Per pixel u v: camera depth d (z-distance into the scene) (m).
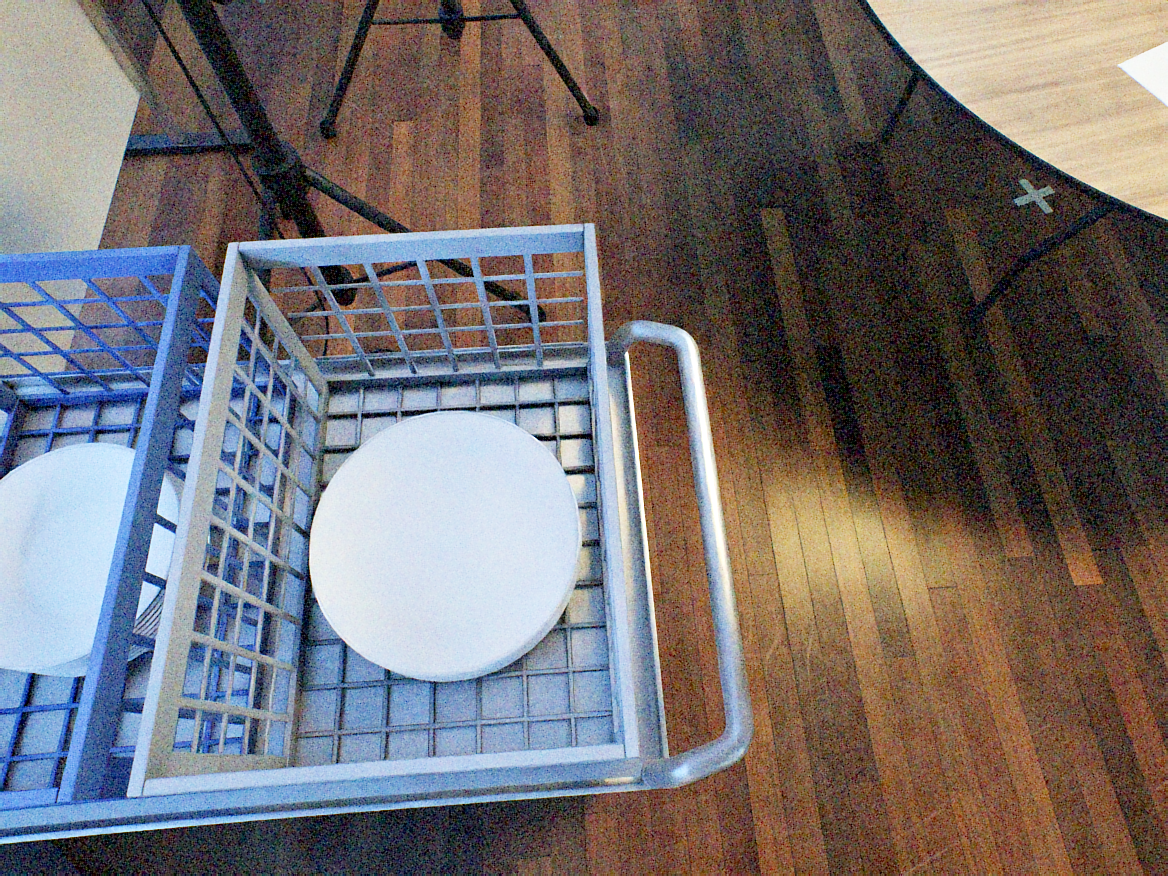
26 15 1.553
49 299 0.686
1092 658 1.538
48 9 1.622
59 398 0.850
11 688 0.731
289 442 0.839
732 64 2.303
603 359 0.590
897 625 1.566
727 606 0.691
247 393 0.651
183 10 1.062
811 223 2.032
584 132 2.175
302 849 1.384
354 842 1.389
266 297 0.702
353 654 0.745
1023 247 2.000
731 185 2.089
